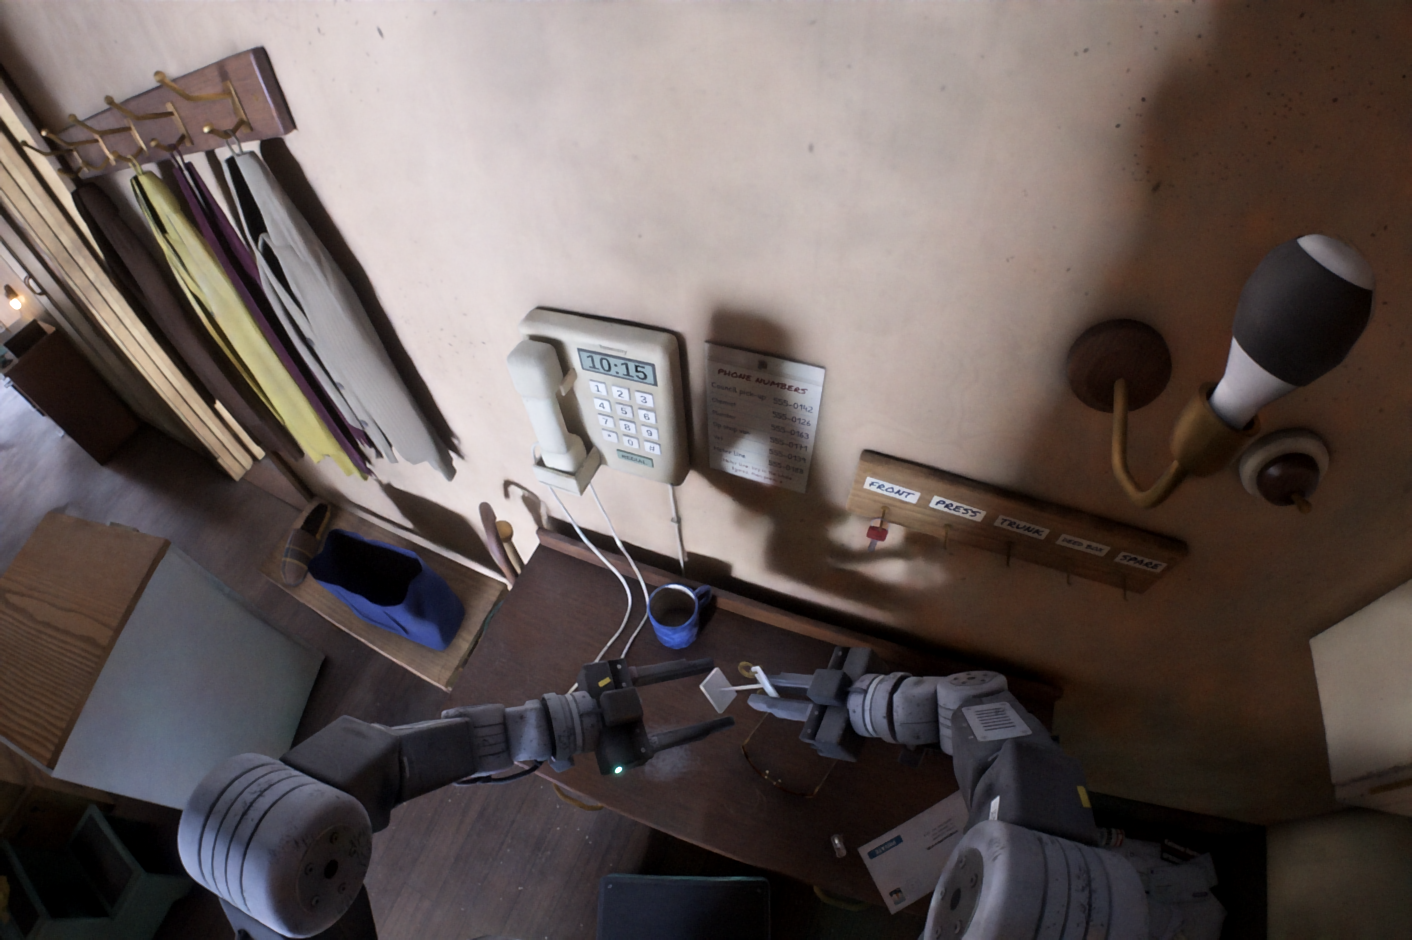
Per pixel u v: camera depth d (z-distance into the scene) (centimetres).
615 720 51.0
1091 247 34.0
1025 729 33.0
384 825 30.5
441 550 153.0
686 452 69.7
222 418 206.4
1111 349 37.1
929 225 38.5
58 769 72.6
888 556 73.3
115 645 90.7
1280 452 35.6
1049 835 22.1
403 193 54.1
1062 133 29.2
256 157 50.1
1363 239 23.0
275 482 219.3
